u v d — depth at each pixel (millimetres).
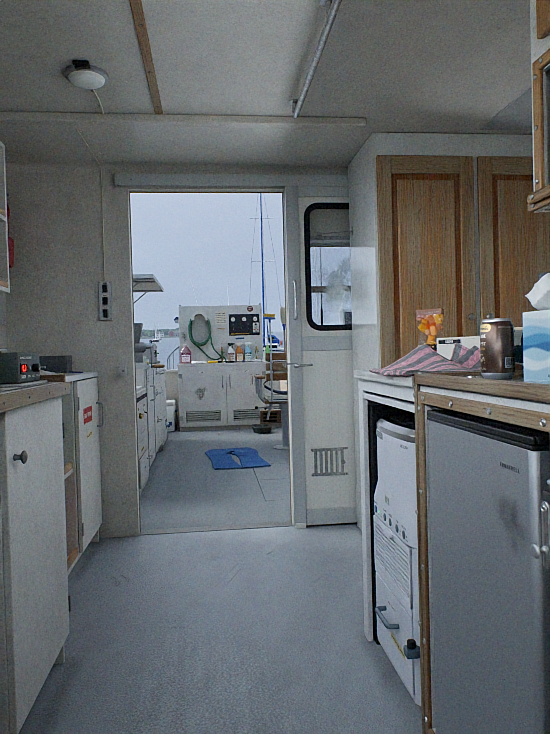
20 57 2006
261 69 2137
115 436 3197
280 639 2010
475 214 2837
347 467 3309
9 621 1380
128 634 2076
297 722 1557
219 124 2548
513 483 961
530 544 915
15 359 1633
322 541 3035
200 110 2481
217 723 1562
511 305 2845
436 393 1317
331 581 2504
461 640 1185
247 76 2188
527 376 1105
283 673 1797
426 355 1632
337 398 3296
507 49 2041
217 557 2839
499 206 2831
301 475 3272
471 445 1113
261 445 6245
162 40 1922
